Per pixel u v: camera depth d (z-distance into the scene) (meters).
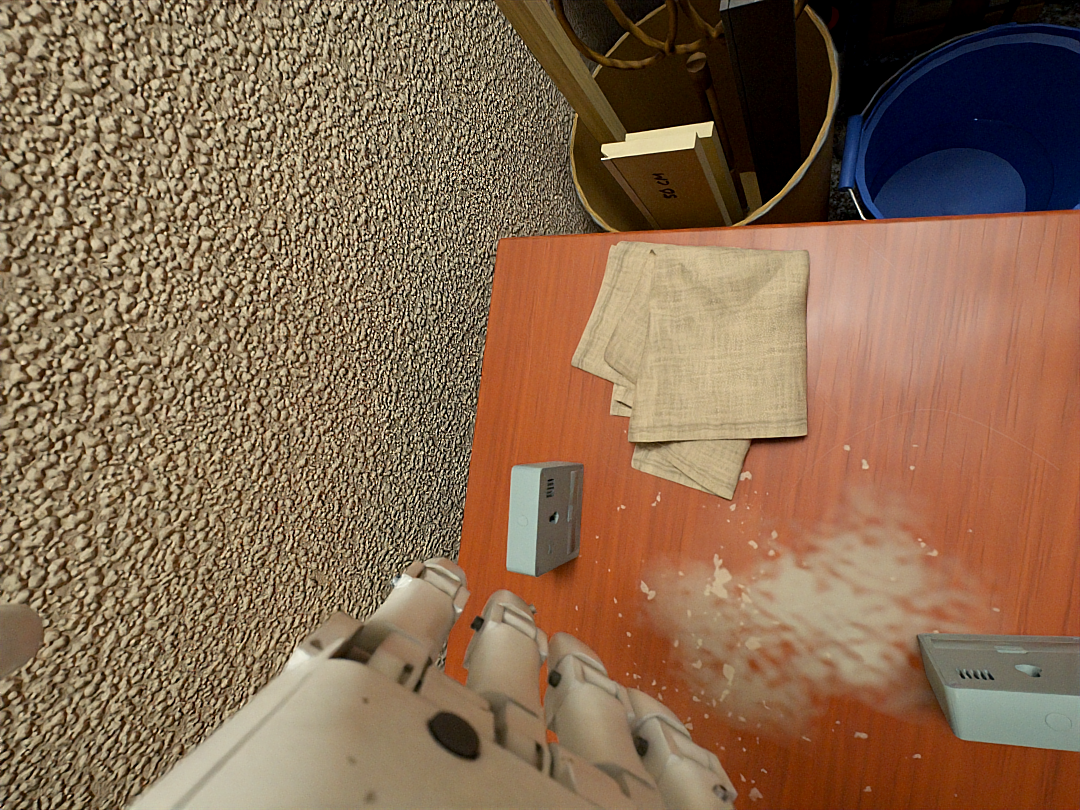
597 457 0.324
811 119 0.604
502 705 0.076
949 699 0.190
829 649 0.259
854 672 0.254
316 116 0.315
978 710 0.185
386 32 0.353
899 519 0.248
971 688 0.187
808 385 0.269
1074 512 0.219
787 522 0.271
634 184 0.474
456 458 0.483
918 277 0.248
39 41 0.206
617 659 0.313
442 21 0.398
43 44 0.207
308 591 0.354
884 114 0.577
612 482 0.319
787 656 0.269
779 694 0.269
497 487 0.360
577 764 0.066
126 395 0.247
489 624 0.105
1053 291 0.225
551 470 0.288
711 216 0.525
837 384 0.263
